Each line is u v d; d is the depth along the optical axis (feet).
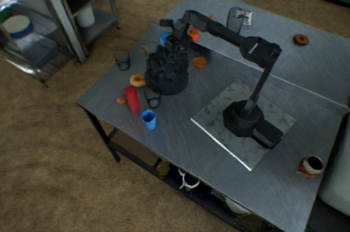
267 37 5.009
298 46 4.860
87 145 6.990
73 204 6.136
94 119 4.730
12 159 6.794
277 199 3.316
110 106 4.157
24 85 8.186
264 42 2.778
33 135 7.183
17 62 8.749
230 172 3.523
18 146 7.002
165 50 3.283
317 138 3.790
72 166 6.664
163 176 5.186
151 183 6.390
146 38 5.035
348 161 3.200
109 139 5.664
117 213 6.010
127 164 6.673
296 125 3.916
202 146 3.744
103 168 6.622
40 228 5.853
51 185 6.396
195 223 5.867
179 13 5.459
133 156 5.434
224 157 3.645
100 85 4.396
